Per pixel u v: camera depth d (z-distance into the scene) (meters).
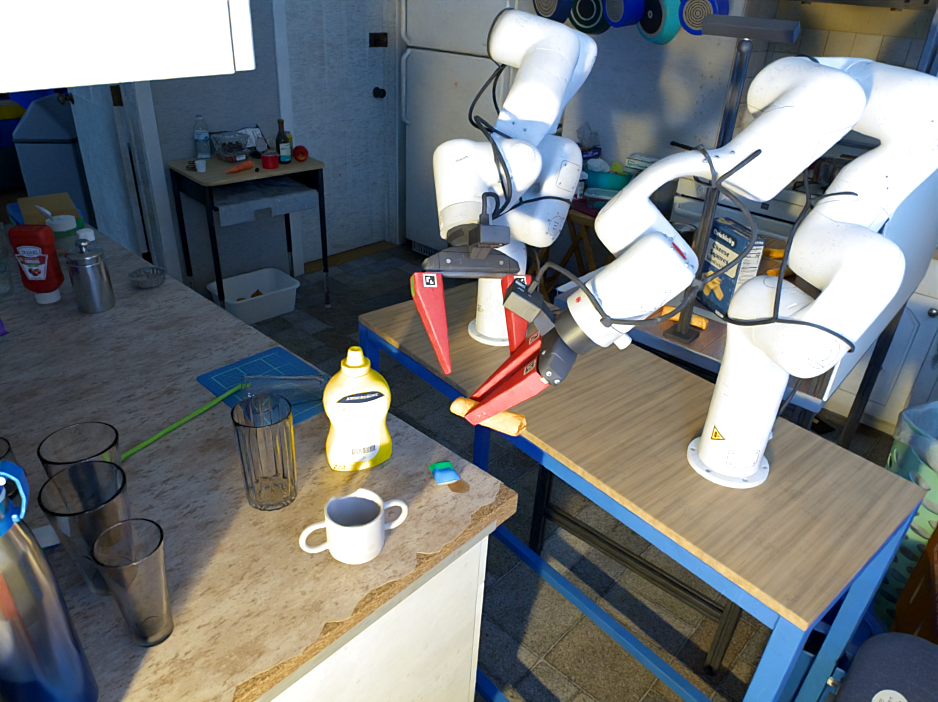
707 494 0.996
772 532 0.929
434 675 1.040
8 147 5.064
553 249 3.798
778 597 0.828
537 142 1.068
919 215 1.336
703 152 0.768
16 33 0.380
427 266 0.892
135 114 2.940
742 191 0.792
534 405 1.187
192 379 1.185
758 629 1.858
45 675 0.582
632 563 1.779
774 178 0.761
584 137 3.417
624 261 0.743
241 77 3.223
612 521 2.219
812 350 0.828
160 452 1.003
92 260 1.344
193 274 3.422
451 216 0.913
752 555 0.890
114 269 1.599
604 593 1.953
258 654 0.712
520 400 0.810
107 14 0.411
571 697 1.659
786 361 0.847
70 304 1.425
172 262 3.297
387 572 0.820
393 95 3.967
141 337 1.311
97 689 0.658
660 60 3.012
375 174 4.194
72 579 0.787
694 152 0.778
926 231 1.522
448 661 1.059
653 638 1.821
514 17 1.047
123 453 0.984
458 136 3.612
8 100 5.051
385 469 0.992
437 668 1.039
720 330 1.518
